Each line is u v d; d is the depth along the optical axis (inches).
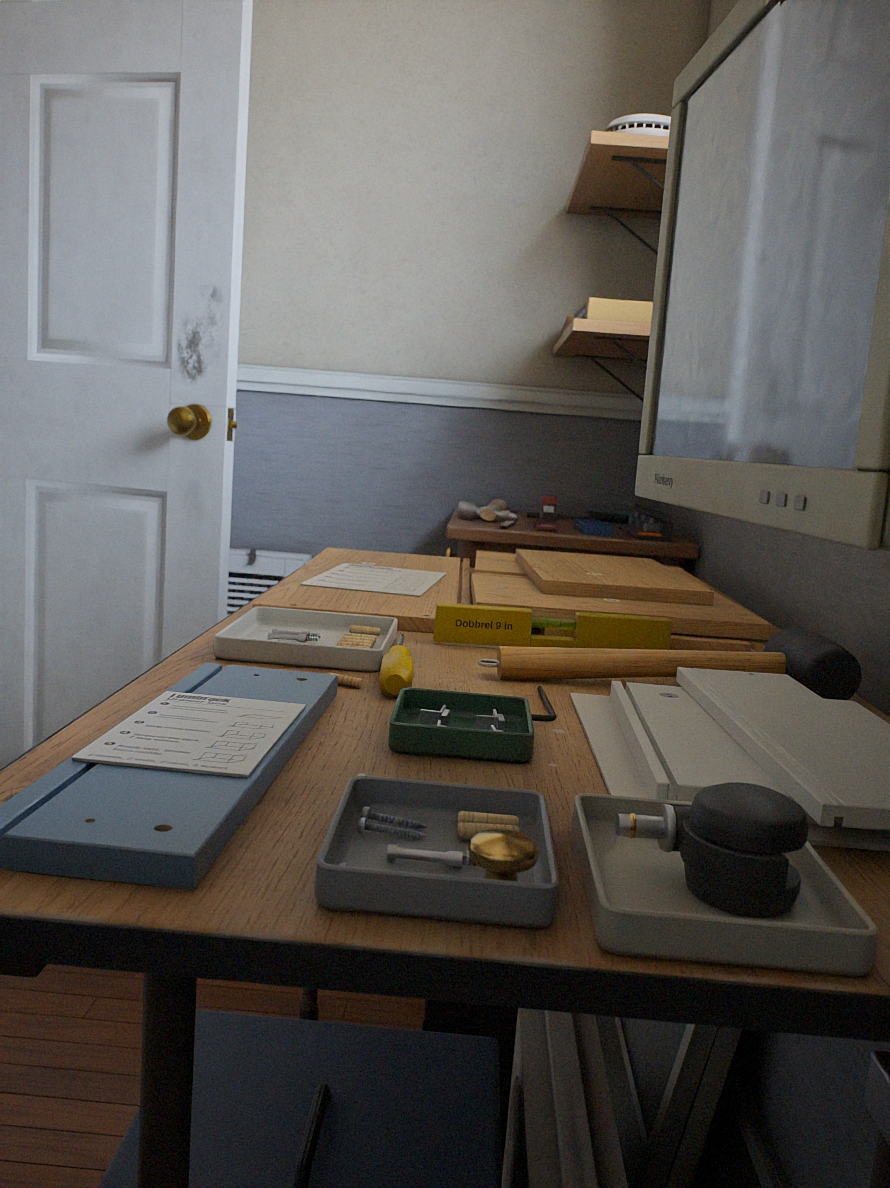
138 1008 60.97
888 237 14.29
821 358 16.58
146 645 71.88
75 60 66.99
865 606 34.31
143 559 70.91
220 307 66.77
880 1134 18.55
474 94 73.00
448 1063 39.23
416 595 43.09
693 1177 43.34
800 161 17.89
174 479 69.34
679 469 23.65
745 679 29.06
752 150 20.35
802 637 32.61
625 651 32.10
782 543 44.22
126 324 68.77
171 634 71.05
